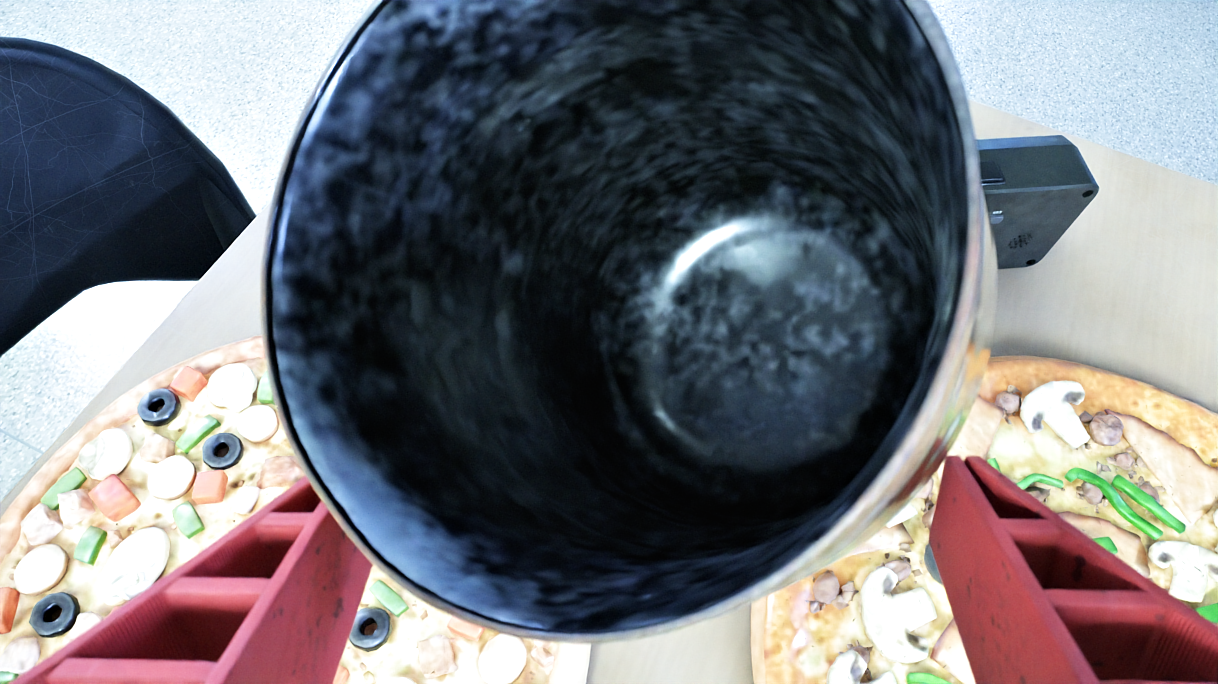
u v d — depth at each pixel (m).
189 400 0.368
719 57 0.122
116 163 0.508
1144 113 1.587
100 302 1.258
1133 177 0.494
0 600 0.315
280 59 1.543
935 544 0.107
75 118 0.477
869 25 0.083
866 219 0.156
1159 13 1.745
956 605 0.099
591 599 0.087
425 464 0.108
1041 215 0.411
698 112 0.139
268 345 0.098
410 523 0.096
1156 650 0.080
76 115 0.476
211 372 0.379
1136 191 0.488
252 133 1.446
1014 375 0.400
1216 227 0.477
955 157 0.071
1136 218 0.478
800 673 0.326
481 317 0.136
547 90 0.124
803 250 0.165
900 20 0.075
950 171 0.073
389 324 0.115
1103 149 0.505
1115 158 0.501
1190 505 0.371
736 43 0.117
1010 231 0.420
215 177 0.558
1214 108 1.604
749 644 0.346
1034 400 0.391
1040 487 0.374
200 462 0.357
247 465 0.358
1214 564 0.358
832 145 0.136
